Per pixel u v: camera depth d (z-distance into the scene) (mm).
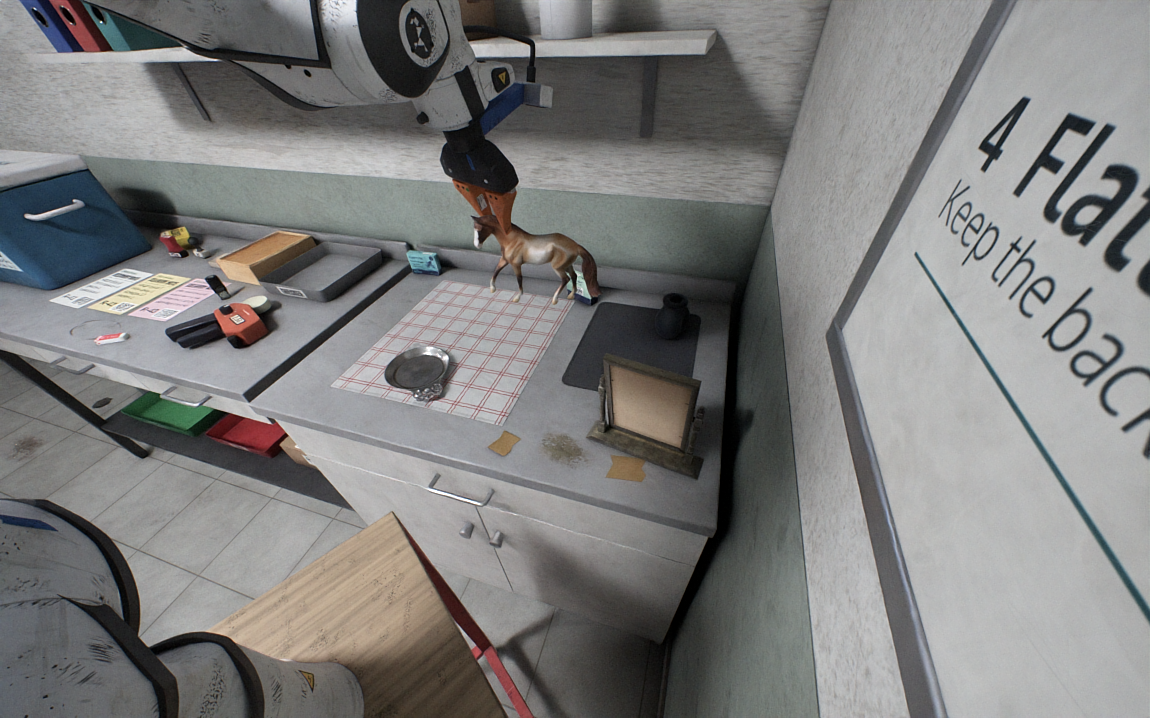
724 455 870
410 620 525
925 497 183
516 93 533
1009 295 157
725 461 841
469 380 872
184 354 976
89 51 905
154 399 1779
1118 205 122
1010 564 135
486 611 1341
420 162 1088
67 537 255
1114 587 104
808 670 287
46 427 2030
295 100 392
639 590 935
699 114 825
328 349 972
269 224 1427
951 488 168
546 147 961
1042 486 129
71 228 1244
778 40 716
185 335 979
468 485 826
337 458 951
